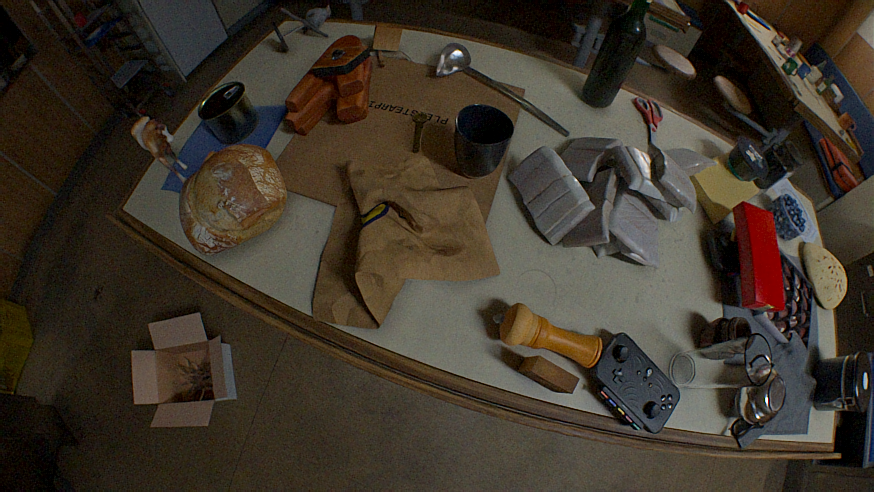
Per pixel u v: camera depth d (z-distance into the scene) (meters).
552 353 0.386
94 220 1.324
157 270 1.201
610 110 0.579
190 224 0.380
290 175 0.495
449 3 2.145
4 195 0.860
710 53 1.987
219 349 0.891
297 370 1.055
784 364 0.341
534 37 1.937
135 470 0.794
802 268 0.424
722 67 1.831
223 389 0.839
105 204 1.371
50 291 1.109
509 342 0.357
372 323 0.395
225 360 1.007
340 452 0.936
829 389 0.261
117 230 1.292
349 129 0.535
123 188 1.416
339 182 0.488
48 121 1.076
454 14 2.054
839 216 0.927
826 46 1.018
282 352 1.080
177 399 0.933
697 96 1.798
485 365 0.382
